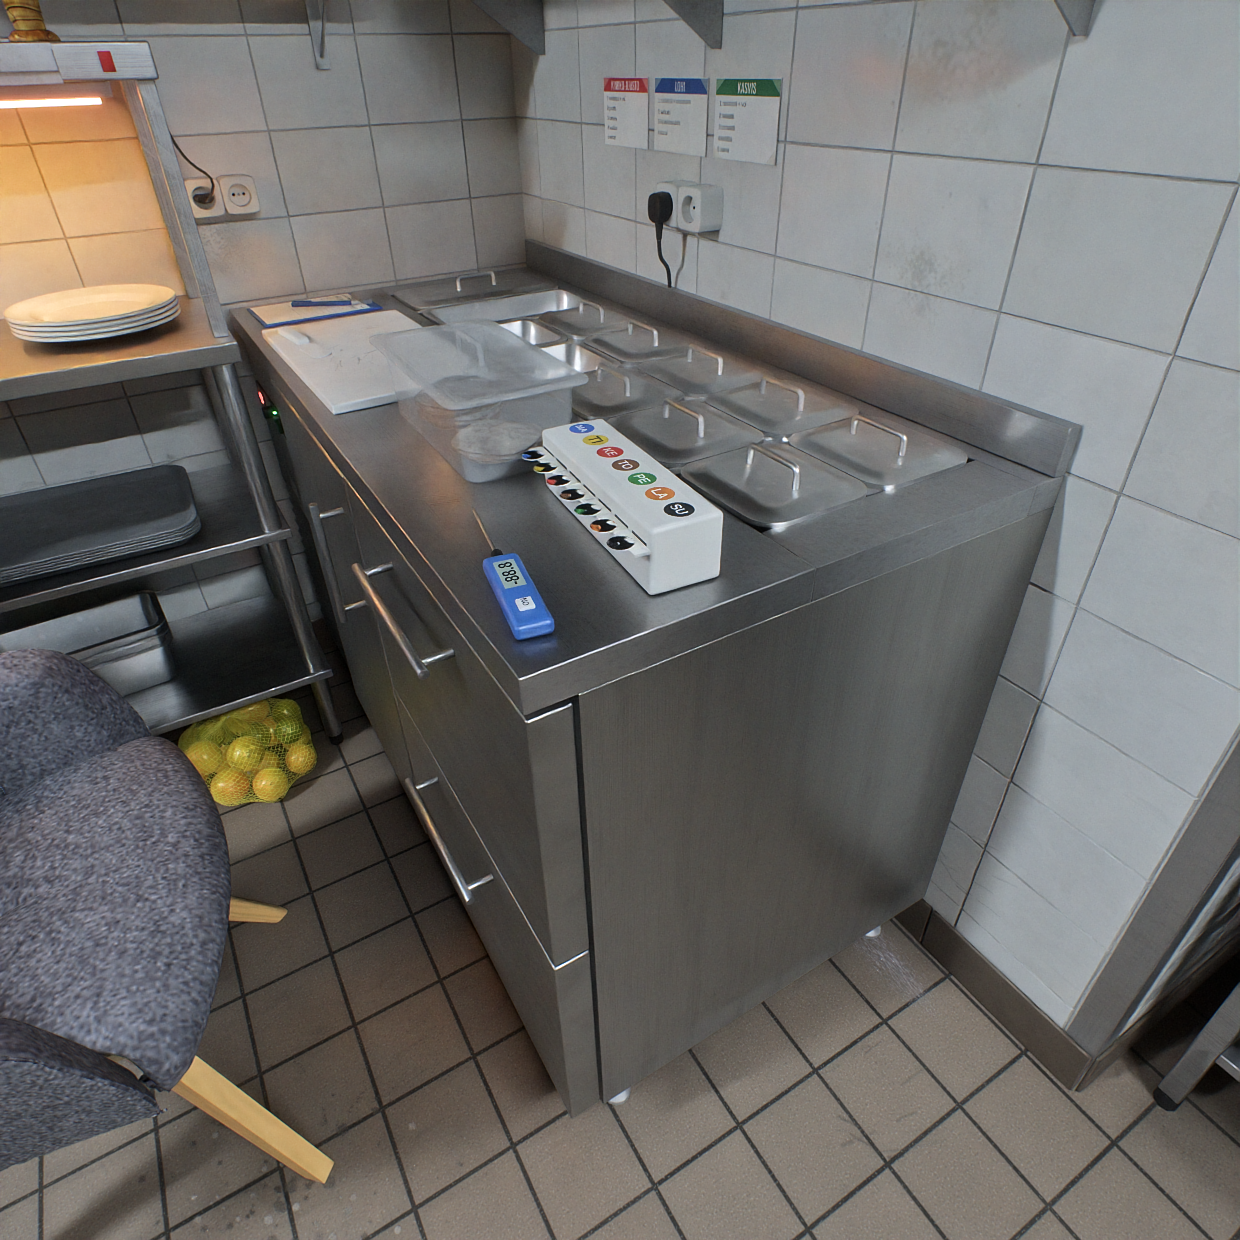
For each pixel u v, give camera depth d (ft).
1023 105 2.724
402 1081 4.067
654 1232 3.523
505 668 2.139
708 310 4.424
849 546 2.586
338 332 4.602
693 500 2.374
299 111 5.093
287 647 5.922
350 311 5.133
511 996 3.936
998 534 2.951
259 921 4.677
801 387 3.775
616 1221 3.559
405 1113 3.943
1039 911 3.795
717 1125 3.871
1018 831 3.754
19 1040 2.308
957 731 3.618
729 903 3.290
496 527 2.738
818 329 3.862
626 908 2.891
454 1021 4.316
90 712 3.801
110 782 3.646
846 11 3.196
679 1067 4.097
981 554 2.959
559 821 2.440
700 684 2.467
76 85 3.899
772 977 3.914
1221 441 2.522
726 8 3.735
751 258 4.112
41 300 4.566
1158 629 2.882
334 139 5.264
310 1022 4.327
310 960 4.628
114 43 3.552
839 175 3.474
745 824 3.038
